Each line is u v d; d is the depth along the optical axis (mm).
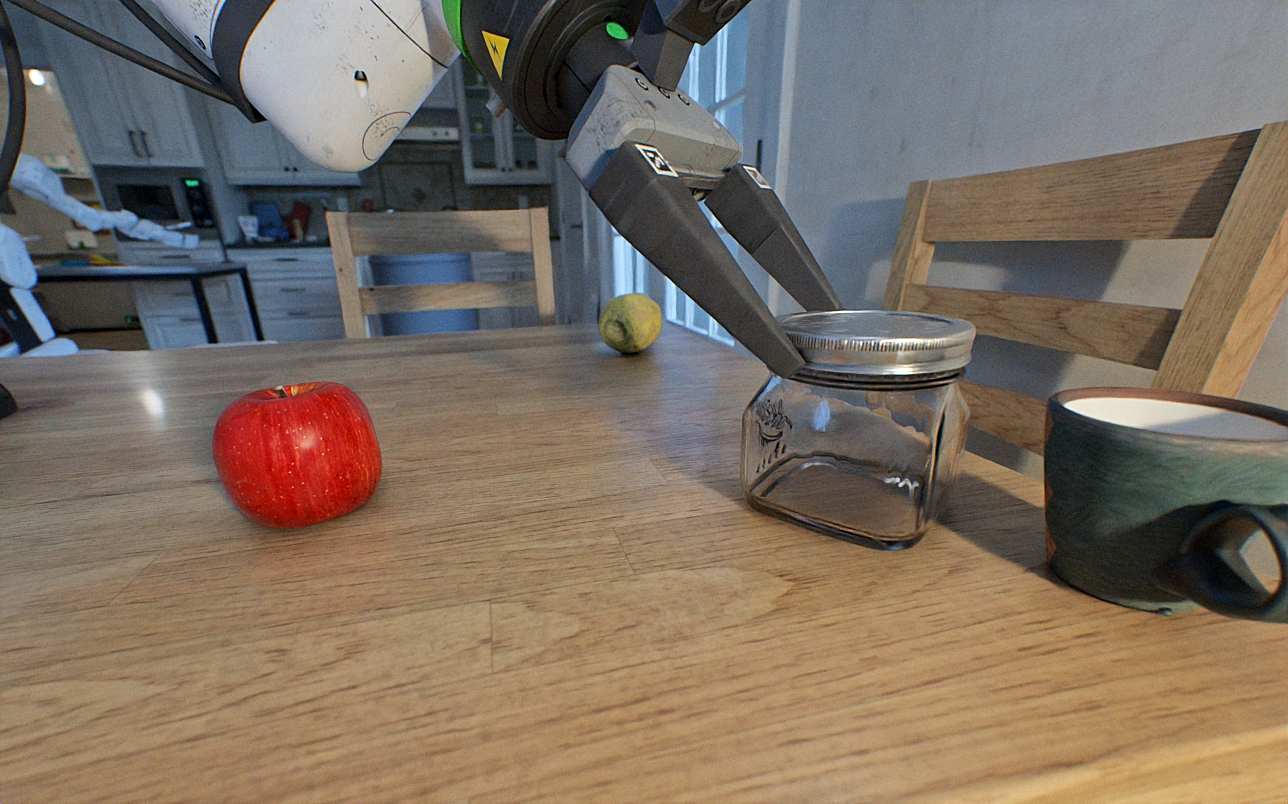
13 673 200
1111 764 154
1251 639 197
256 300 4241
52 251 6056
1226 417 214
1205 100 557
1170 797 161
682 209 235
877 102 961
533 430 424
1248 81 529
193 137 3859
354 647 203
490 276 4566
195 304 4156
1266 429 202
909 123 898
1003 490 305
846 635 201
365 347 783
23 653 210
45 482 360
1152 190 512
